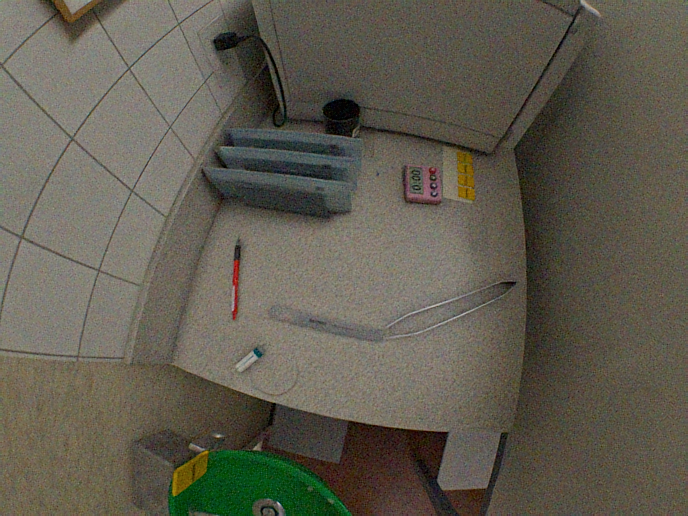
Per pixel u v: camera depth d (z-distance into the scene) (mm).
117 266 237
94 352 200
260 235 417
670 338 156
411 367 353
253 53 400
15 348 95
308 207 403
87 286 192
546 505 238
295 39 313
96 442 177
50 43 71
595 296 321
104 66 141
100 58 131
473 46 272
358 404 335
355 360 356
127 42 152
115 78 161
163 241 306
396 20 264
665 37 109
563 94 406
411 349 361
